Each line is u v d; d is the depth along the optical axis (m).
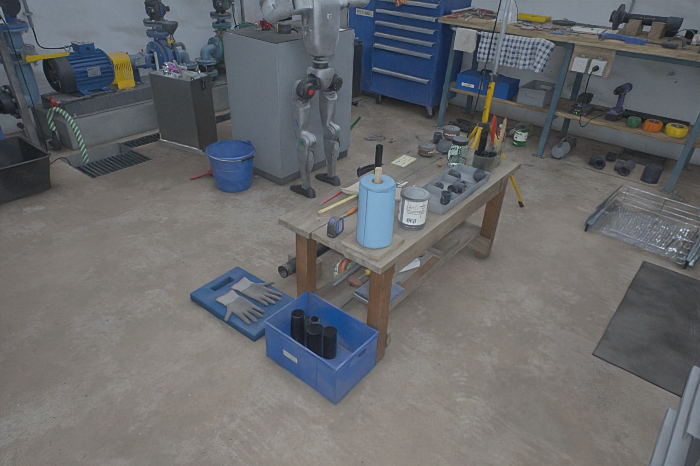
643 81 3.766
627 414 1.807
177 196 3.037
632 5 3.603
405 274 2.206
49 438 1.635
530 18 3.807
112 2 3.959
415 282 2.160
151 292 2.265
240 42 2.900
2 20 2.885
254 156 3.253
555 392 1.874
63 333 2.030
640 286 2.451
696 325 2.227
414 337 2.086
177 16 4.414
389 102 4.797
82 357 1.926
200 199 3.017
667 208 3.161
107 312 2.143
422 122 4.353
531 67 3.444
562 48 4.021
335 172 3.421
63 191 3.028
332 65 3.157
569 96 4.130
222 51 4.351
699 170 3.681
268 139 3.093
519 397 1.846
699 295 2.411
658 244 2.794
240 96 3.097
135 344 1.992
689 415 1.083
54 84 3.496
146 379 1.847
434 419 1.747
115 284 2.304
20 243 2.551
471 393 1.851
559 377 1.937
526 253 2.662
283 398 1.796
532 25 3.576
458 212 1.974
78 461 1.571
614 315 2.258
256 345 2.011
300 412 1.748
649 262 2.638
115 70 3.710
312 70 2.759
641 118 3.511
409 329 2.126
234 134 3.294
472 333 2.122
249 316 2.080
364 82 4.842
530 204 3.137
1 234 2.613
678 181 3.508
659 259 2.666
